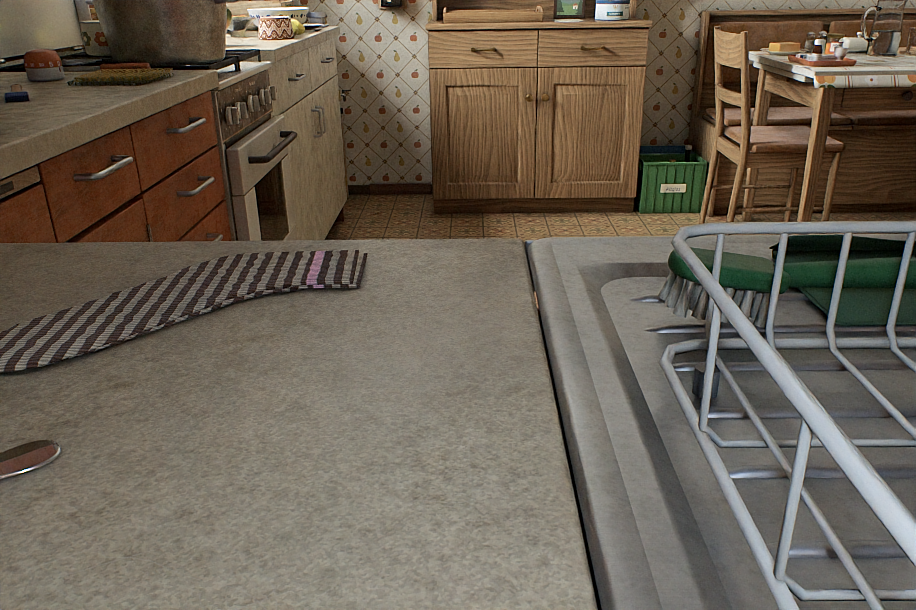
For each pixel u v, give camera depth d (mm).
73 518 273
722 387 368
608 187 3641
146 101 1335
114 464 303
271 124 2118
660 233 3409
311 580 243
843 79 2654
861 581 223
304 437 319
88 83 1497
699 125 3766
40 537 264
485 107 3498
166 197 1471
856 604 240
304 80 2714
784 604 214
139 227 1350
